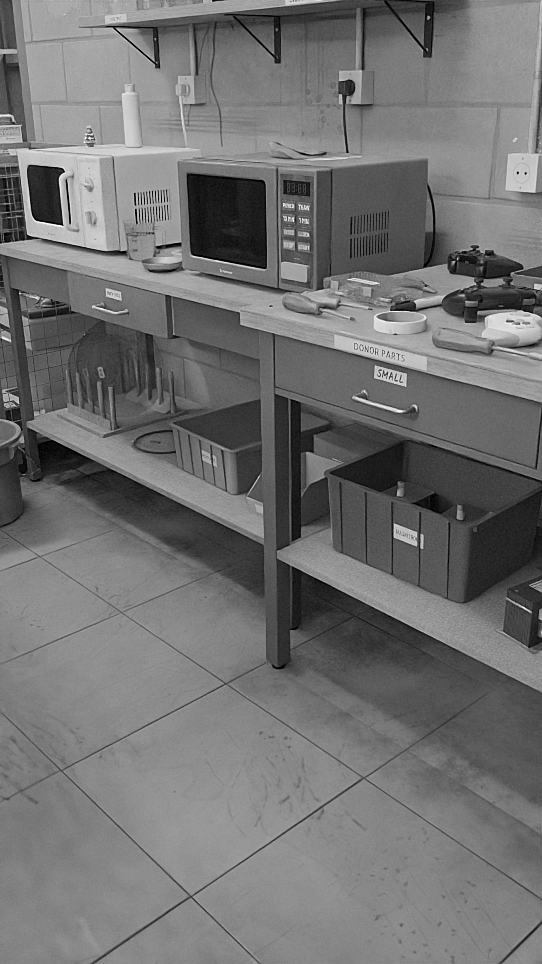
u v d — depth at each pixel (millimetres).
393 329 1530
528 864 1526
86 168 2460
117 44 2937
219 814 1643
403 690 1966
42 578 2444
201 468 2468
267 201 1959
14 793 1701
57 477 3073
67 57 3162
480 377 1369
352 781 1713
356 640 2145
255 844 1576
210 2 2278
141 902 1468
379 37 2182
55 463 3187
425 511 1676
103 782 1724
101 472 3107
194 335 2155
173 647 2135
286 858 1547
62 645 2150
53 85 3274
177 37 2714
